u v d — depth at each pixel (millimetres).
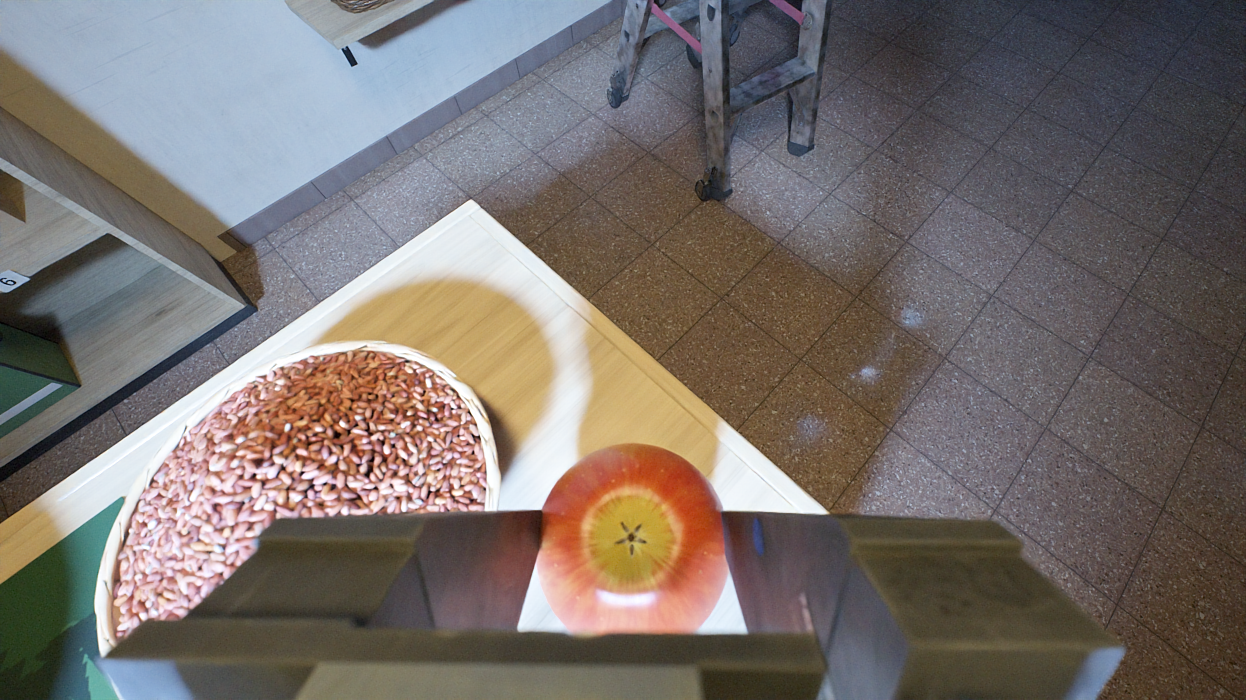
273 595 56
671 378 243
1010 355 1276
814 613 74
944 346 1290
